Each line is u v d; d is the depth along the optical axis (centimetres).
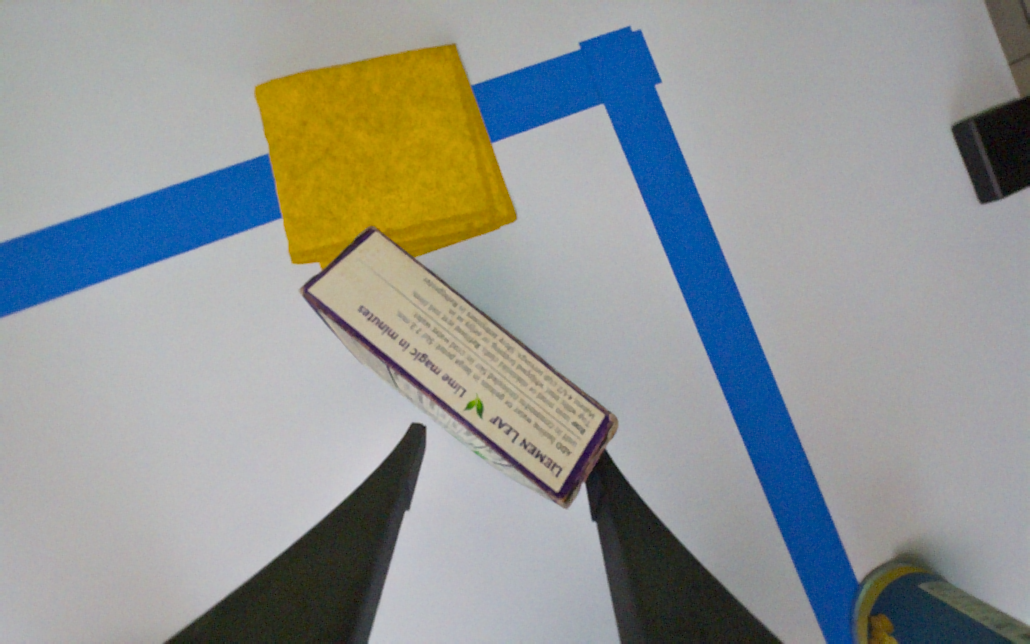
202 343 20.5
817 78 25.4
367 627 7.2
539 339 22.6
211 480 20.3
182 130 20.7
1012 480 26.3
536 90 23.1
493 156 22.5
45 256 19.7
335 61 21.7
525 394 9.6
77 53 20.2
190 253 20.5
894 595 22.9
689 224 24.0
